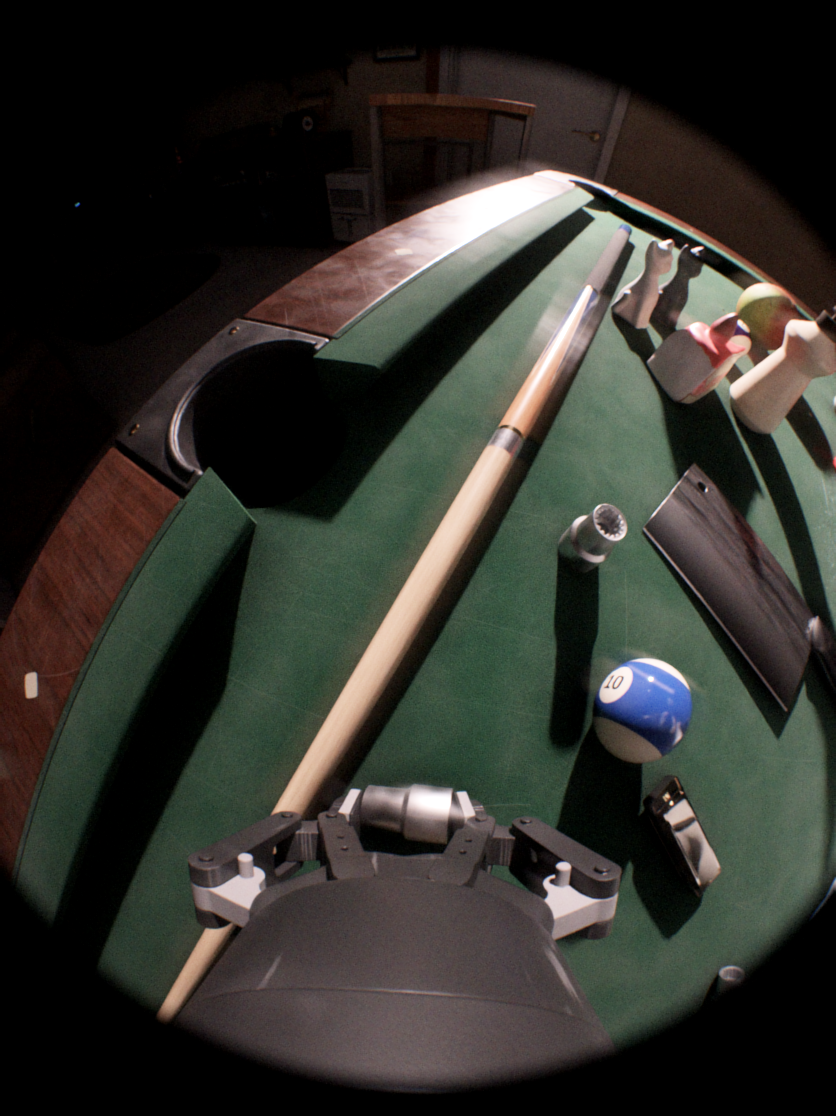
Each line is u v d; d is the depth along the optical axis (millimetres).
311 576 206
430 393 255
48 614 148
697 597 206
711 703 181
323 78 809
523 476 232
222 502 175
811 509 241
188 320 1486
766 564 208
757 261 863
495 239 296
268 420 287
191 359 215
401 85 821
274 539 214
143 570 160
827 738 163
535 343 283
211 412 229
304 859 108
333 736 160
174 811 154
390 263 263
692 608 203
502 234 304
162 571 161
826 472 264
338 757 160
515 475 232
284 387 257
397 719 181
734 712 178
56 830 105
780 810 148
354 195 1342
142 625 151
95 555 162
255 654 190
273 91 890
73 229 2225
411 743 177
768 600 198
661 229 474
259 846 89
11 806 102
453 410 250
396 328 224
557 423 249
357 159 1351
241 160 1378
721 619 196
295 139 1054
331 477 229
